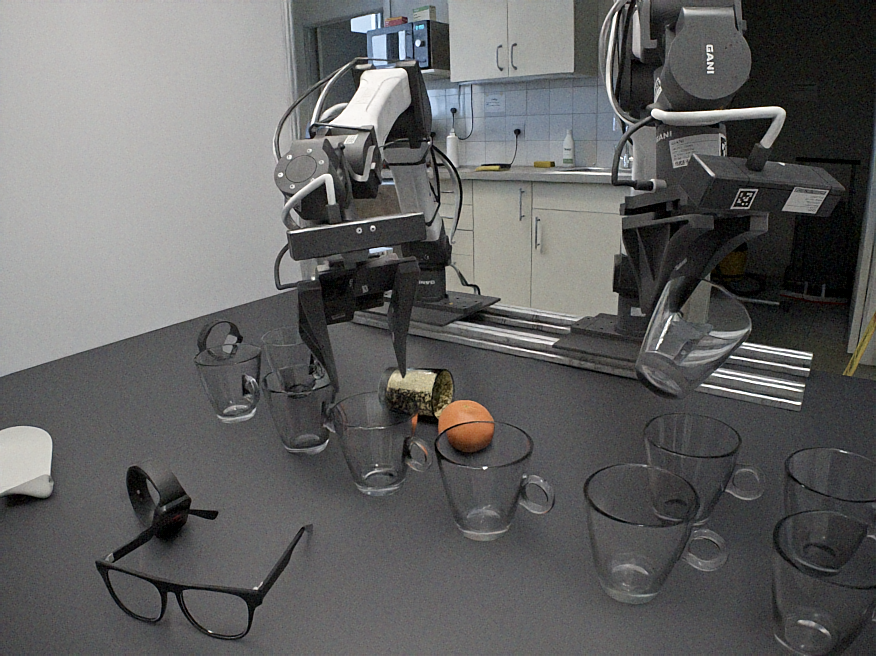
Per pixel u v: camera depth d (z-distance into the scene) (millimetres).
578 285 3100
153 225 1140
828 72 4016
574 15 2983
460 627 430
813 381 817
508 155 3789
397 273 598
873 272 2689
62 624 428
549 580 473
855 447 634
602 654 396
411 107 864
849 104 3987
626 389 826
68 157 986
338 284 620
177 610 449
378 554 514
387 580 482
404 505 585
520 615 438
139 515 555
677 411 753
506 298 3397
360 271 583
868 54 3808
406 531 545
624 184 469
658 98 475
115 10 998
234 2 1190
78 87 976
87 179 1020
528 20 3135
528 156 3705
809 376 835
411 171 944
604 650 400
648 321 886
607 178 2812
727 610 424
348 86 4960
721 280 4146
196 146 1185
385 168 3890
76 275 1033
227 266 1295
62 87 954
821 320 3510
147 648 410
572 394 819
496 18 3246
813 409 733
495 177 3190
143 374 945
